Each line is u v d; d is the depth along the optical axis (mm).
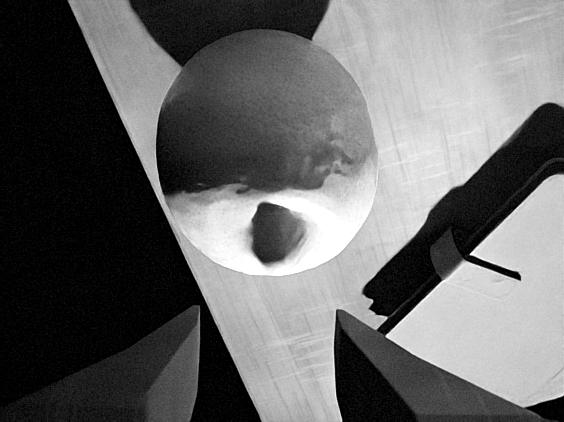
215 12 385
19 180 1469
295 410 539
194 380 282
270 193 340
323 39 399
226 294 479
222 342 1739
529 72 422
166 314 1679
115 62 392
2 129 1410
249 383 521
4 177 1462
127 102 405
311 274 478
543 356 511
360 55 406
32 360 1706
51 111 1403
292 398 533
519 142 445
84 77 1377
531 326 495
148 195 1519
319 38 398
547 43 414
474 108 430
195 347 279
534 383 524
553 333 501
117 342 1706
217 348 1747
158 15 382
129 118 410
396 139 435
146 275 1619
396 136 434
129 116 409
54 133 1427
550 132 444
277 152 339
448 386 239
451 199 461
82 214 1525
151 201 1527
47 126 1418
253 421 1884
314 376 524
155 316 1679
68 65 1361
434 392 235
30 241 1543
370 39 402
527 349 505
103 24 381
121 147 1458
